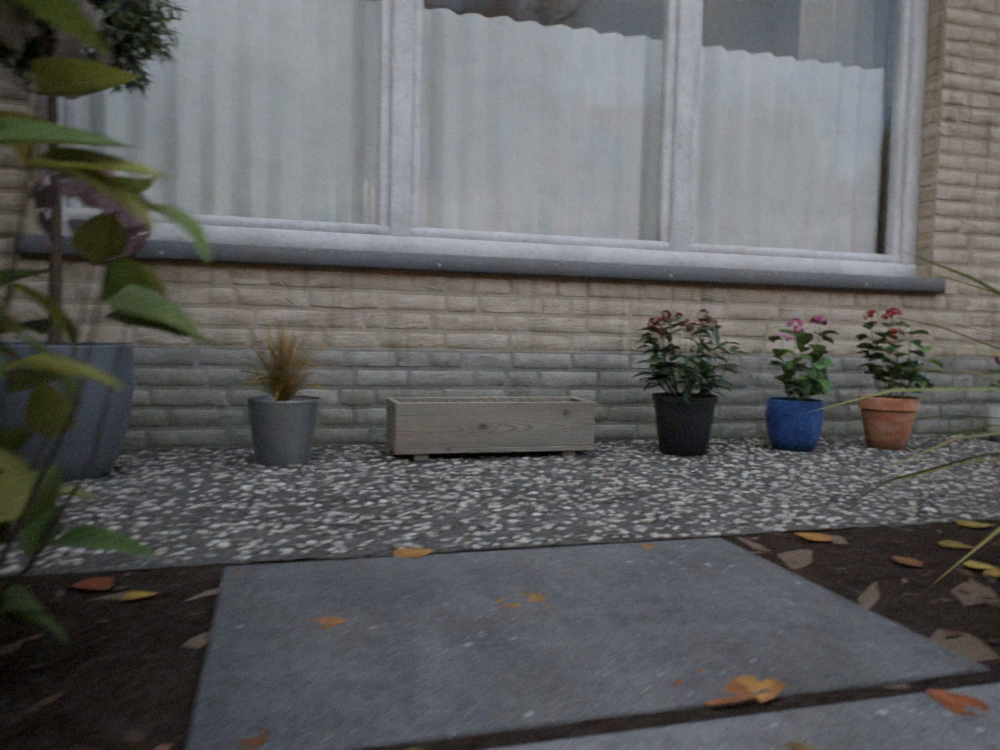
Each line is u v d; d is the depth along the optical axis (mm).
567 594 1165
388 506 1715
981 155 3201
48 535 900
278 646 953
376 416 2586
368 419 2579
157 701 818
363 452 2425
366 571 1252
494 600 1132
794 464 2399
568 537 1497
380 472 2106
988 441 3028
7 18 619
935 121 3158
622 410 2828
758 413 2988
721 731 775
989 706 841
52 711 795
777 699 857
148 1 2066
